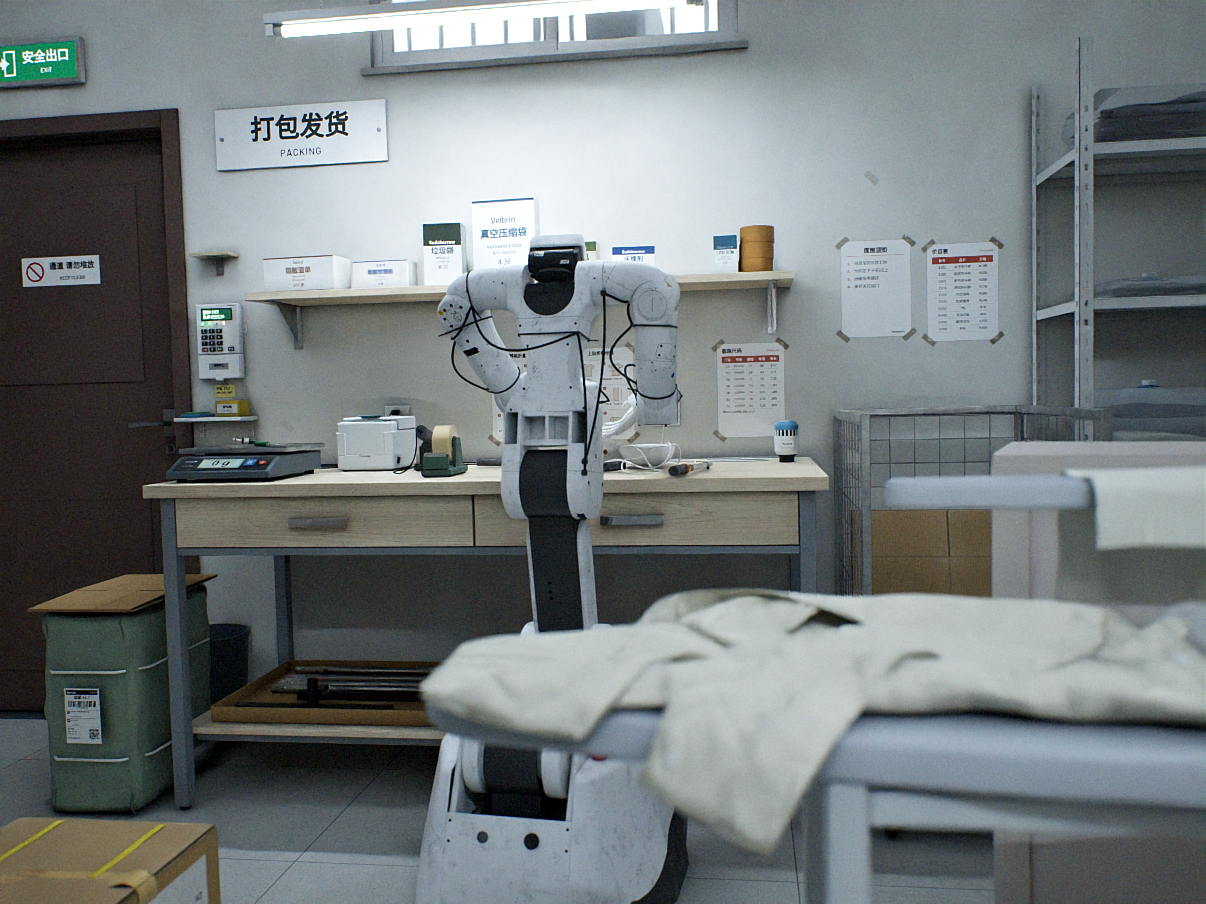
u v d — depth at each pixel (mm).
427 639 3378
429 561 3362
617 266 2200
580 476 2152
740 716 737
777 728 725
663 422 2325
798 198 3131
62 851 1692
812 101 3109
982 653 883
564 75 3210
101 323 3547
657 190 3190
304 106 3320
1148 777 667
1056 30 3002
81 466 3593
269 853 2474
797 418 3169
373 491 2589
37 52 3426
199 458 2767
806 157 3121
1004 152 3041
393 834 2564
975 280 3072
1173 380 3011
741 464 2898
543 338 2220
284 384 3397
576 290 2208
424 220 3299
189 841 1716
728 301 3179
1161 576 1099
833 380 3148
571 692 786
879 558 3039
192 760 2768
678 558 3246
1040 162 3010
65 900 1519
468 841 1940
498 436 3304
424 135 3283
